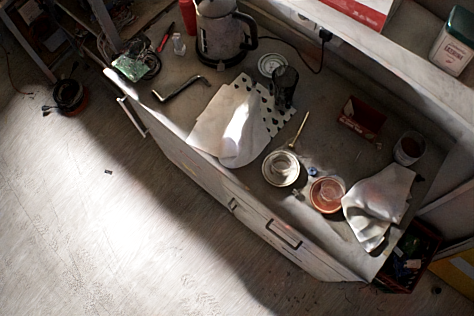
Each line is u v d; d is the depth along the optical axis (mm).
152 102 1105
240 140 971
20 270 1684
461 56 585
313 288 1702
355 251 922
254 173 1013
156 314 1639
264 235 1559
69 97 2153
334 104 1099
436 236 1464
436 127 991
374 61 996
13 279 1656
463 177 1082
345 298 1676
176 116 1085
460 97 622
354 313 1641
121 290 1683
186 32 1216
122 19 1304
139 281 1708
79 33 1742
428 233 1485
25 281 1659
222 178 1109
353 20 691
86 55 2129
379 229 937
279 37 1202
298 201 981
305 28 1099
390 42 670
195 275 1731
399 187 979
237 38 1080
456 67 616
